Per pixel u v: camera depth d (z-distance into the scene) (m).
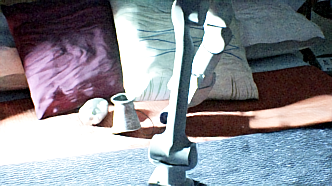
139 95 2.369
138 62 2.401
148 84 2.373
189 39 1.916
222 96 2.499
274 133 2.278
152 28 2.470
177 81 1.921
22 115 2.418
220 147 2.197
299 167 2.096
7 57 2.492
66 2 2.489
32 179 2.033
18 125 2.355
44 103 2.390
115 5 2.504
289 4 3.437
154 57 2.415
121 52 2.446
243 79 2.528
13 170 2.069
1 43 2.512
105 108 2.365
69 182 2.021
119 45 2.470
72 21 2.469
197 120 2.387
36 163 2.106
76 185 2.007
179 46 1.914
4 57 2.490
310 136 2.262
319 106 2.487
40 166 2.090
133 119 2.261
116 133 2.303
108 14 2.525
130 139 2.267
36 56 2.402
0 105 2.490
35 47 2.407
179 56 1.915
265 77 2.721
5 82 2.519
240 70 2.532
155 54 2.422
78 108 2.468
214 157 2.150
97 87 2.449
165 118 2.318
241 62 2.550
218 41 2.125
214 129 2.331
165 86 2.397
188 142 1.933
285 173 2.066
